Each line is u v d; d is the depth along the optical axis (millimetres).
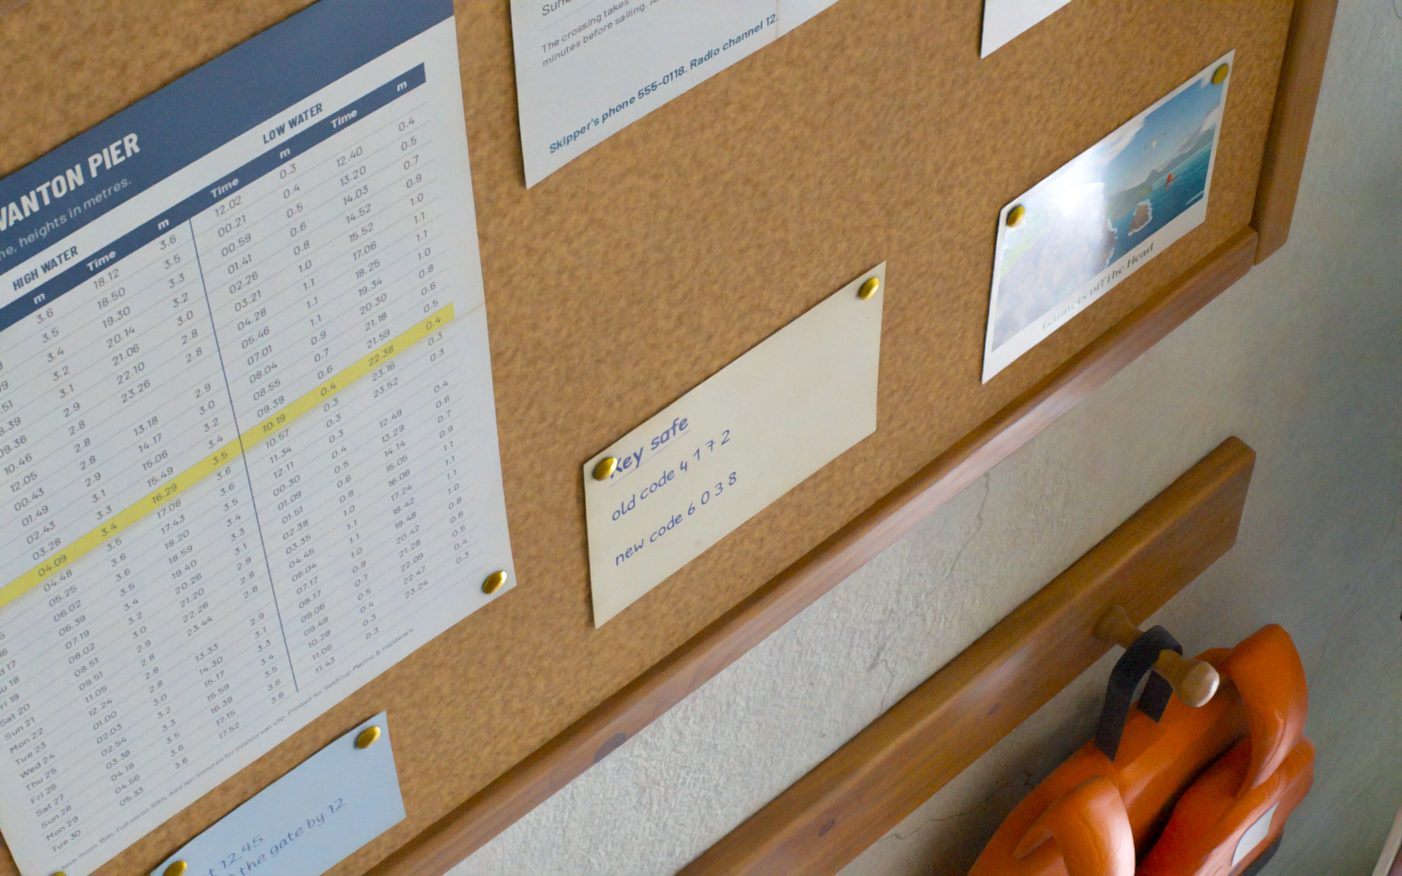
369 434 795
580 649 973
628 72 785
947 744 1281
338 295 746
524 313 821
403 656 884
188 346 711
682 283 877
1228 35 1066
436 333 789
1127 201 1084
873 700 1233
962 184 976
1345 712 1902
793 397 975
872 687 1223
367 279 751
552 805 1058
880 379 1019
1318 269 1327
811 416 994
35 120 622
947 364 1054
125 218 664
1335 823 2100
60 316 667
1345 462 1546
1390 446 1595
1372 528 1670
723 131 842
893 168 933
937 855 1429
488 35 729
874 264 963
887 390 1029
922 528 1158
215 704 820
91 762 789
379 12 689
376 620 859
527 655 947
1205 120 1094
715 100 828
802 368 967
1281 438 1435
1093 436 1238
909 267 984
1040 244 1049
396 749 919
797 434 995
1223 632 1565
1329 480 1543
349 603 842
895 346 1012
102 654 761
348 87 698
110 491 721
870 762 1228
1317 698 1818
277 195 703
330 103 696
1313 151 1233
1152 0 1000
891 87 900
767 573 1047
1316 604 1676
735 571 1026
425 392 804
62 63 618
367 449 799
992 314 1054
